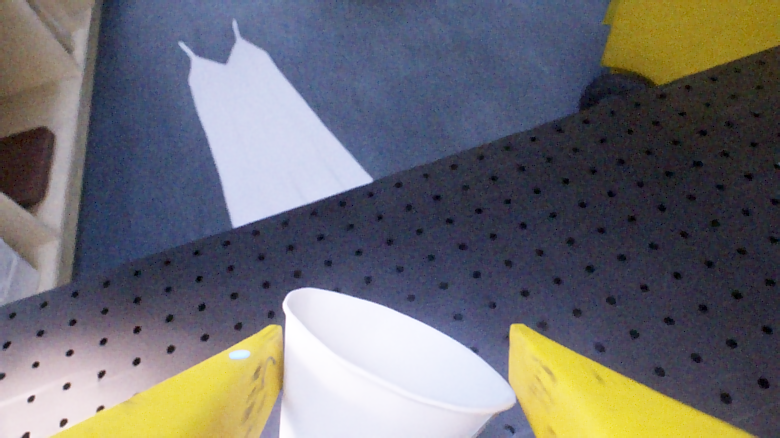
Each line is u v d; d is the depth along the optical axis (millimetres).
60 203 1347
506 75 1593
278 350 123
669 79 1205
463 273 331
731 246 317
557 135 394
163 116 1701
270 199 1401
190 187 1480
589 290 312
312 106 1628
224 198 1435
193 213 1416
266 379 111
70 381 322
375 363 159
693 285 305
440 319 314
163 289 356
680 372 276
